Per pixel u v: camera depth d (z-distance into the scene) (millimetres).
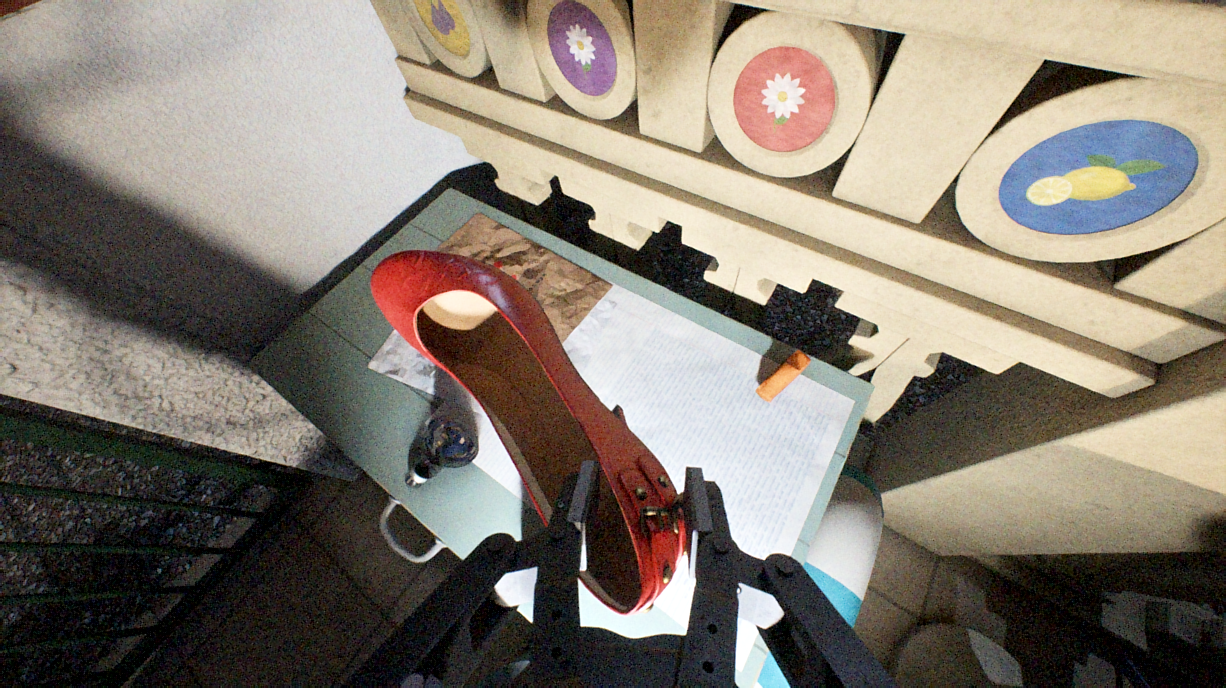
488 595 125
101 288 547
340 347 686
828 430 547
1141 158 296
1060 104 295
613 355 633
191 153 569
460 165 948
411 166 849
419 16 605
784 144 441
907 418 897
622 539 201
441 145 885
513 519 527
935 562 905
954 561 901
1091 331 394
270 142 637
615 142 557
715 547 125
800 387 580
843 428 547
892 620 860
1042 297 395
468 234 791
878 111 363
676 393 593
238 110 590
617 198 614
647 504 162
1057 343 403
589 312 674
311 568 1011
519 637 902
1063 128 304
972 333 445
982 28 258
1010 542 683
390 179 824
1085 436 430
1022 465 519
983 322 427
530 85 582
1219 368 334
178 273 616
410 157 839
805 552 481
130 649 958
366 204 806
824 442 540
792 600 110
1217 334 339
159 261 591
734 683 87
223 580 1014
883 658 831
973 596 868
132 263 569
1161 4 216
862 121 377
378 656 95
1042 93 308
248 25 560
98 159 504
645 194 571
